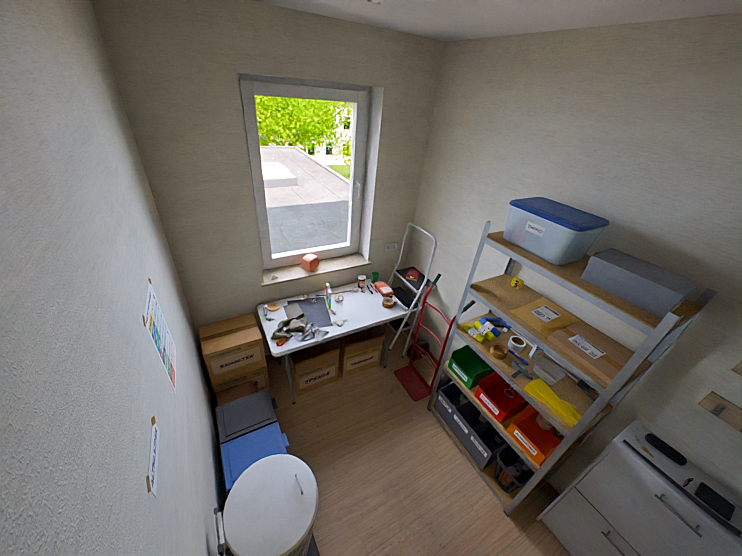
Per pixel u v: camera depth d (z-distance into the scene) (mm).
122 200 1114
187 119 1676
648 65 1255
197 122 1705
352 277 2921
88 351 615
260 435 1890
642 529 1411
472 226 2290
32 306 471
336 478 2090
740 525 1169
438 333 2946
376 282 2857
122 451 665
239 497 1330
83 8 1151
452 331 2107
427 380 2879
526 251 1555
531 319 1616
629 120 1347
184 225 1950
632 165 1369
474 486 2122
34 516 381
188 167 1796
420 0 1275
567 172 1620
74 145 778
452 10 1373
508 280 1987
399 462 2218
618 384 1229
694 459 1378
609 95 1392
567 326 1566
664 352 1401
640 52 1269
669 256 1318
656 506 1340
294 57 1771
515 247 1587
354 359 2755
